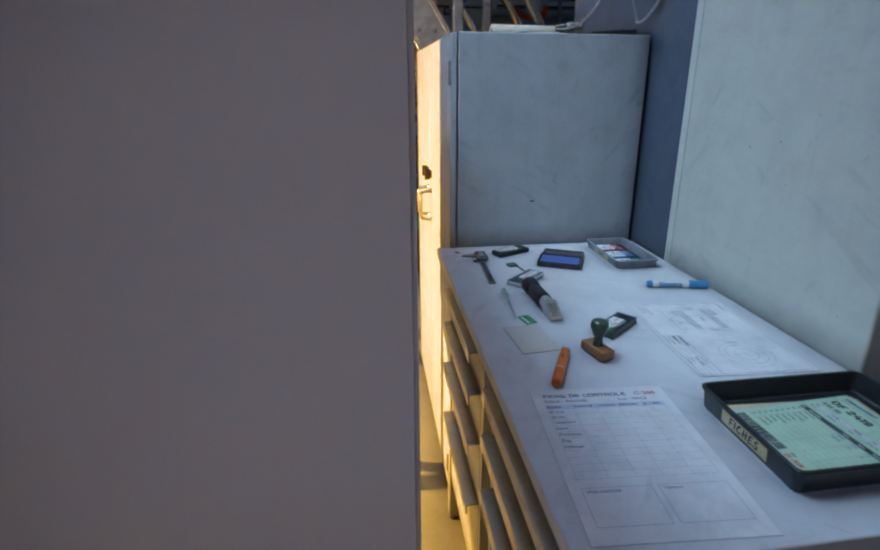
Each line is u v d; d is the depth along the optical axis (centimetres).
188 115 42.4
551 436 73.0
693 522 58.8
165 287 46.2
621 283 129.0
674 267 140.3
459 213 155.8
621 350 96.7
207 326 47.9
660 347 97.9
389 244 48.4
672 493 63.0
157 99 41.7
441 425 199.3
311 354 50.4
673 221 142.8
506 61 144.5
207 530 54.5
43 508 50.7
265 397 51.0
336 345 50.5
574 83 149.0
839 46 90.5
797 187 100.8
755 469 67.1
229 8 40.6
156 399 49.2
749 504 61.4
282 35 41.7
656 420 76.6
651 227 154.2
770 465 66.5
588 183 158.7
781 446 69.8
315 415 52.5
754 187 112.1
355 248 47.9
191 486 52.6
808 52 96.9
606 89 150.8
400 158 46.2
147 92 41.4
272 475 53.7
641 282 129.7
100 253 44.5
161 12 39.9
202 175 43.9
